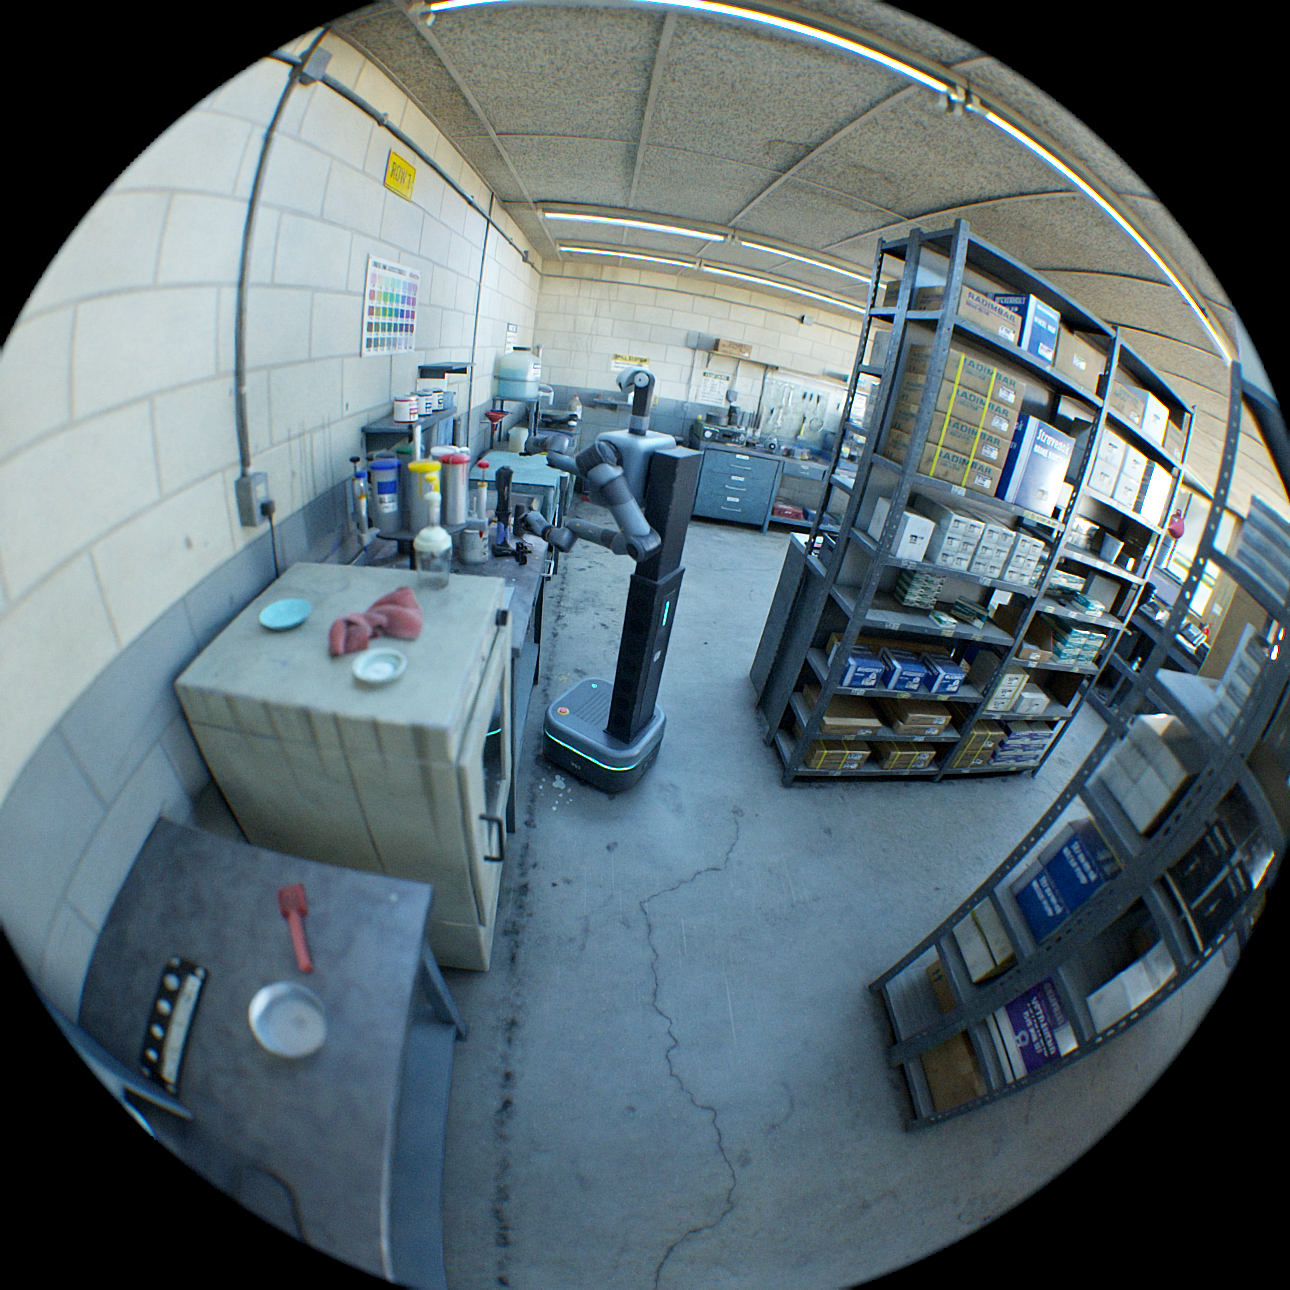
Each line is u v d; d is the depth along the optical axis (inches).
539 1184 31.52
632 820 79.55
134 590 24.48
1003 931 39.10
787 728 99.40
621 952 59.58
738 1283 18.60
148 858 23.68
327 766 32.55
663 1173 34.14
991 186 35.91
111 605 22.19
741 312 188.67
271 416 38.39
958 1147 31.69
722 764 93.37
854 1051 47.77
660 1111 41.21
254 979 20.27
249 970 20.62
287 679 31.40
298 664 32.99
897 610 76.40
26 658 14.26
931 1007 49.26
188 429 27.22
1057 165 19.41
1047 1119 29.79
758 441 200.12
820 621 85.46
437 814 35.35
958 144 29.70
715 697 111.01
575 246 134.94
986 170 32.47
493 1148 34.60
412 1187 24.31
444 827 36.22
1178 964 15.29
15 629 13.19
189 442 27.76
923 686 82.44
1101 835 33.05
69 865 15.93
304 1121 14.09
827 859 76.23
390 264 52.67
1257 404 12.10
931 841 80.48
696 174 65.91
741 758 95.38
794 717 97.90
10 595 12.58
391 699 31.82
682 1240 25.84
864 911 67.54
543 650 117.16
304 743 31.50
